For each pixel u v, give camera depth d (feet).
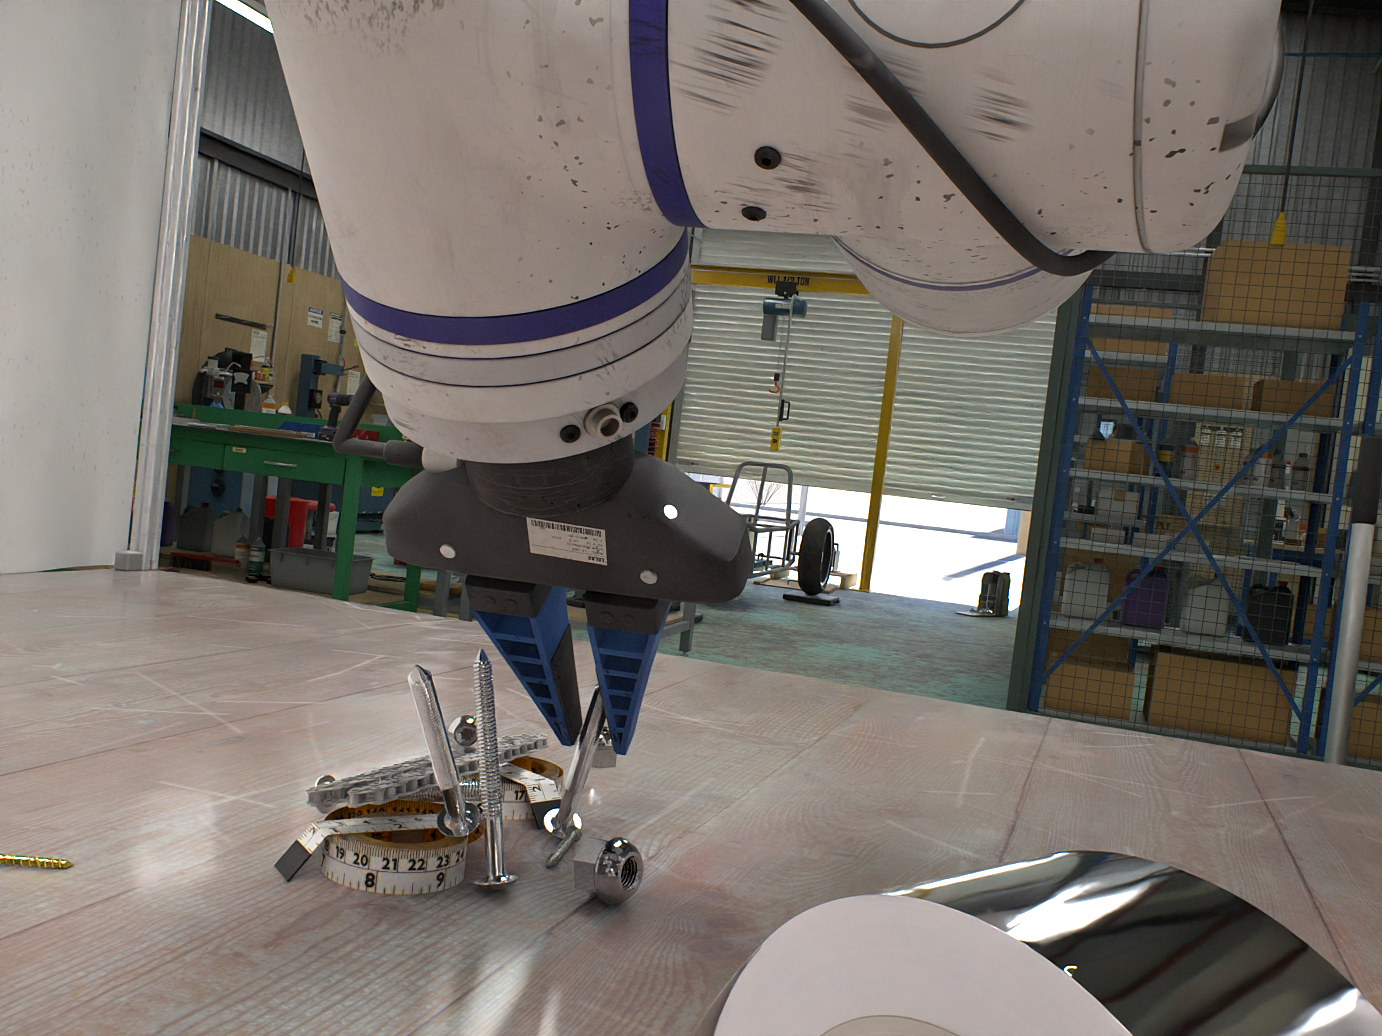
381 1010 1.156
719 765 2.264
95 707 2.175
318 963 1.242
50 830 1.535
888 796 2.175
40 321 3.646
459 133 0.957
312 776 1.900
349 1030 1.111
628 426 1.188
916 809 2.107
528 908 1.455
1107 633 16.922
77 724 2.048
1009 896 0.572
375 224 1.032
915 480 40.746
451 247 1.021
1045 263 0.937
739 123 0.887
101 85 3.785
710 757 2.319
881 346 41.037
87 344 3.876
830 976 0.614
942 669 22.805
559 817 1.729
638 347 1.135
